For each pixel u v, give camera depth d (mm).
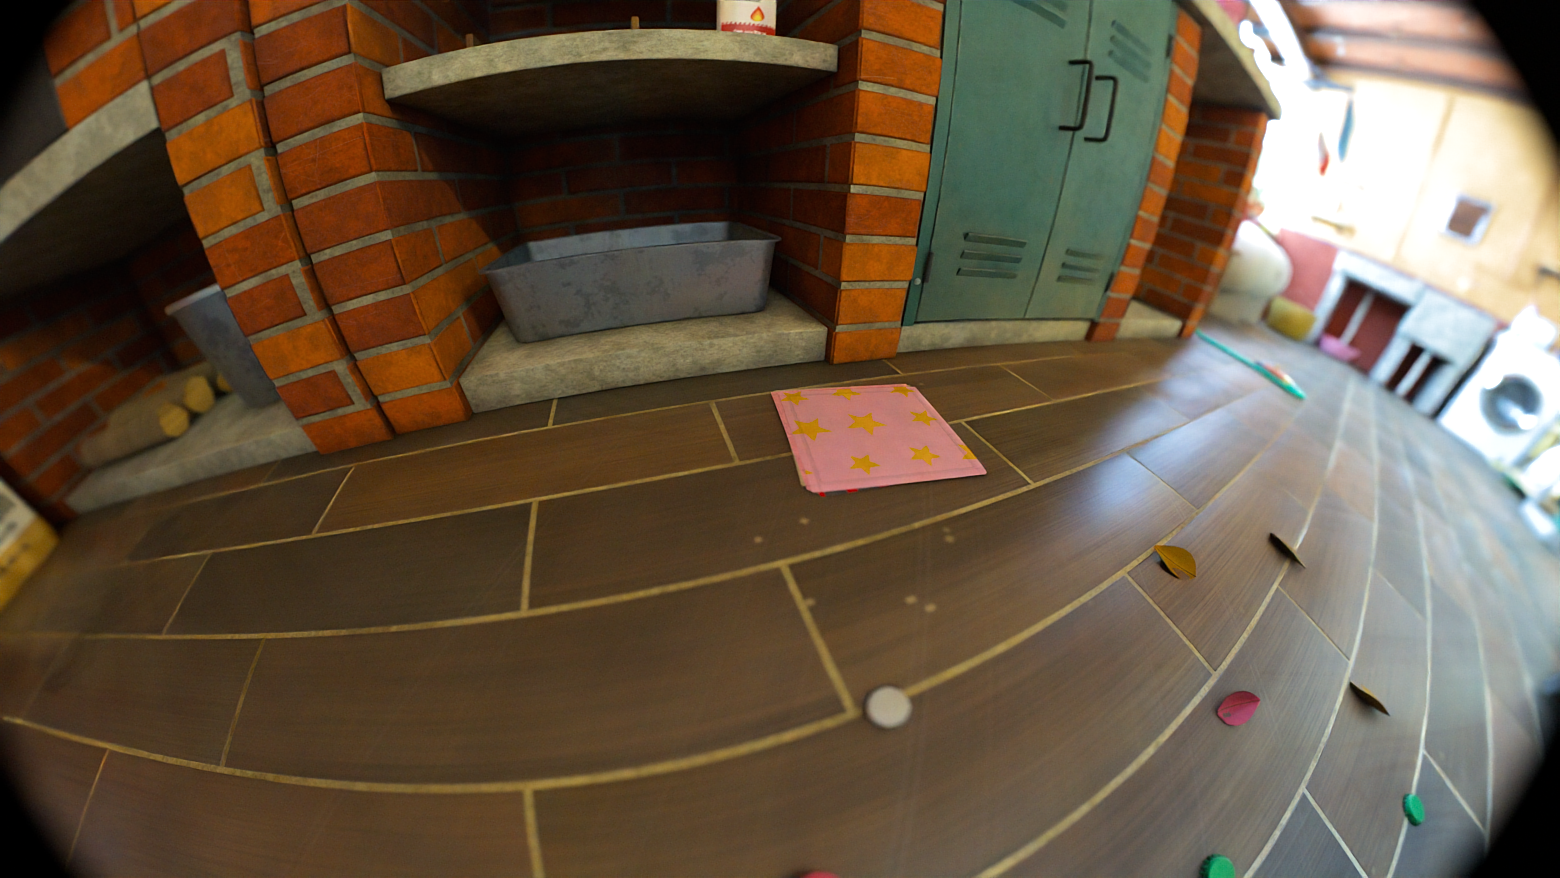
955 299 581
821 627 260
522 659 224
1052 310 664
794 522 341
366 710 166
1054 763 164
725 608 271
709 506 354
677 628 256
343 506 320
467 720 181
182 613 159
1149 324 843
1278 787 93
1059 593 270
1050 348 713
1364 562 216
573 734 187
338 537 285
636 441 431
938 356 639
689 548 315
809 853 138
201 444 320
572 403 497
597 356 488
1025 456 419
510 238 702
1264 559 262
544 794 153
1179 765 138
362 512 317
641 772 174
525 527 323
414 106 270
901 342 627
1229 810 98
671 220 856
